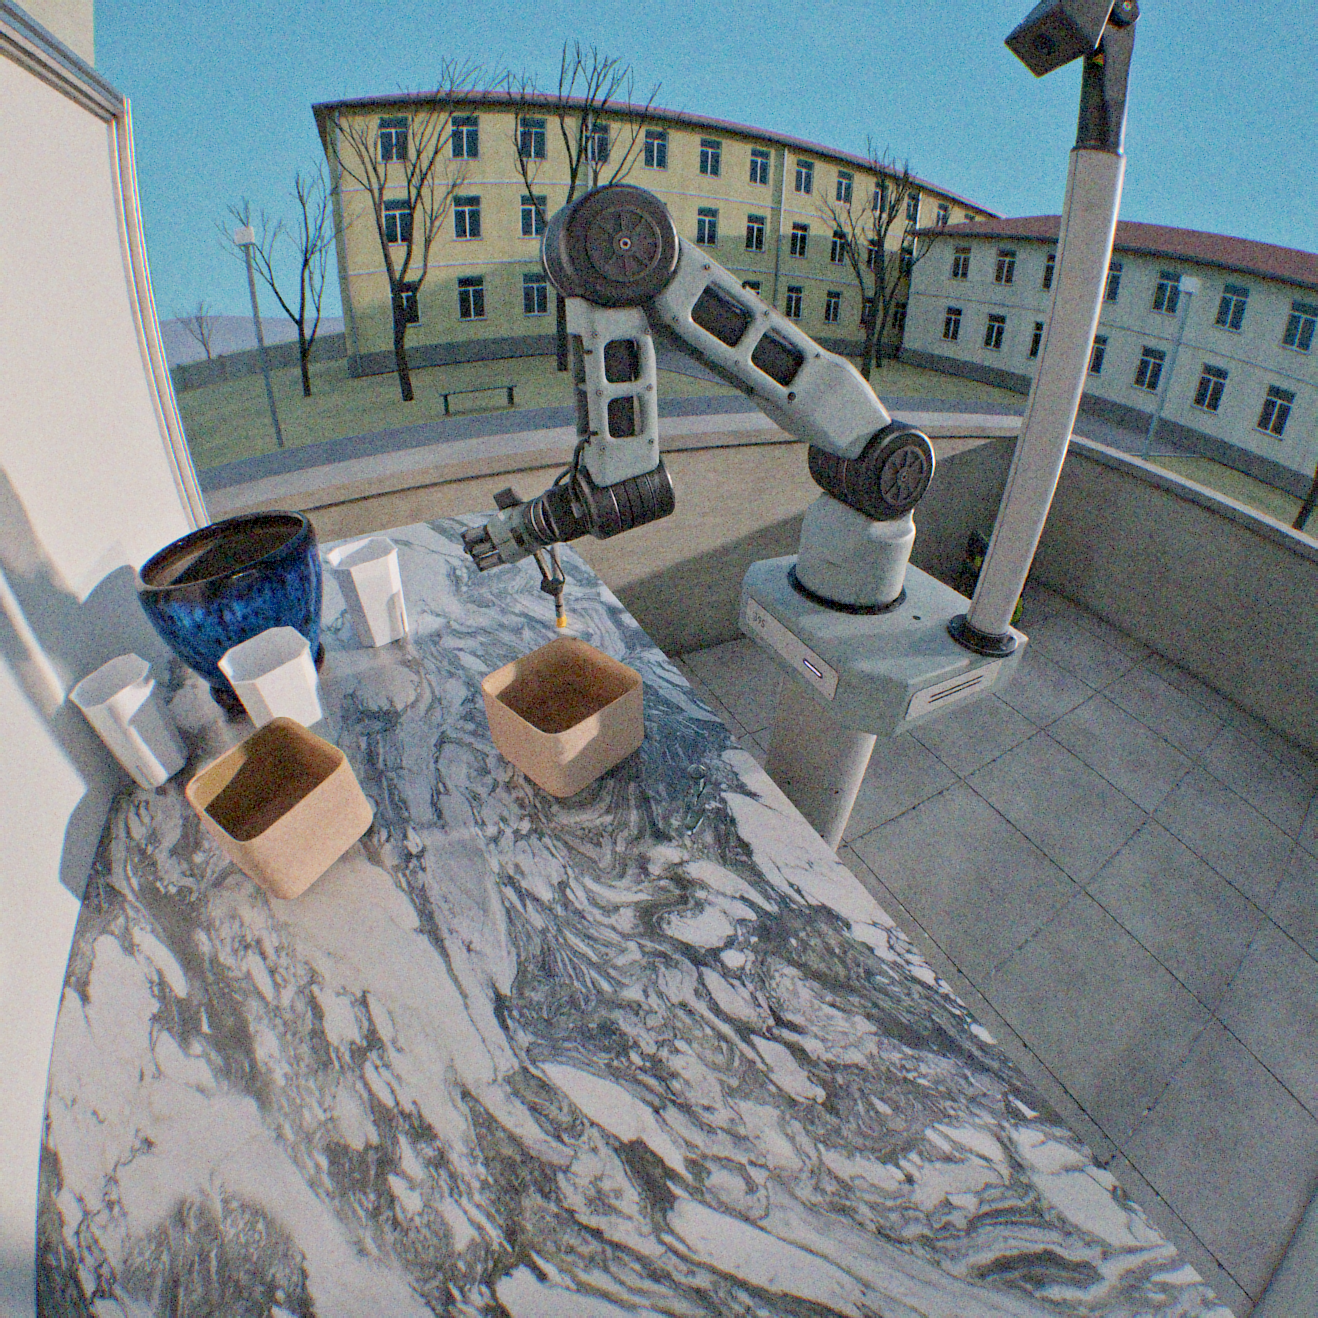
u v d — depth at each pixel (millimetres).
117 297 627
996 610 594
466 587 984
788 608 678
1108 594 2522
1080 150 329
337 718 682
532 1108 340
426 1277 231
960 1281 229
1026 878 1345
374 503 1446
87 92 371
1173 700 2013
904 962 444
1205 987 1000
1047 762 1718
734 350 465
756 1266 253
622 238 367
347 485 1357
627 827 569
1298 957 996
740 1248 264
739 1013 411
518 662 631
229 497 1303
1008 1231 252
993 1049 371
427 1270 235
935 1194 283
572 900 495
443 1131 317
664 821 577
